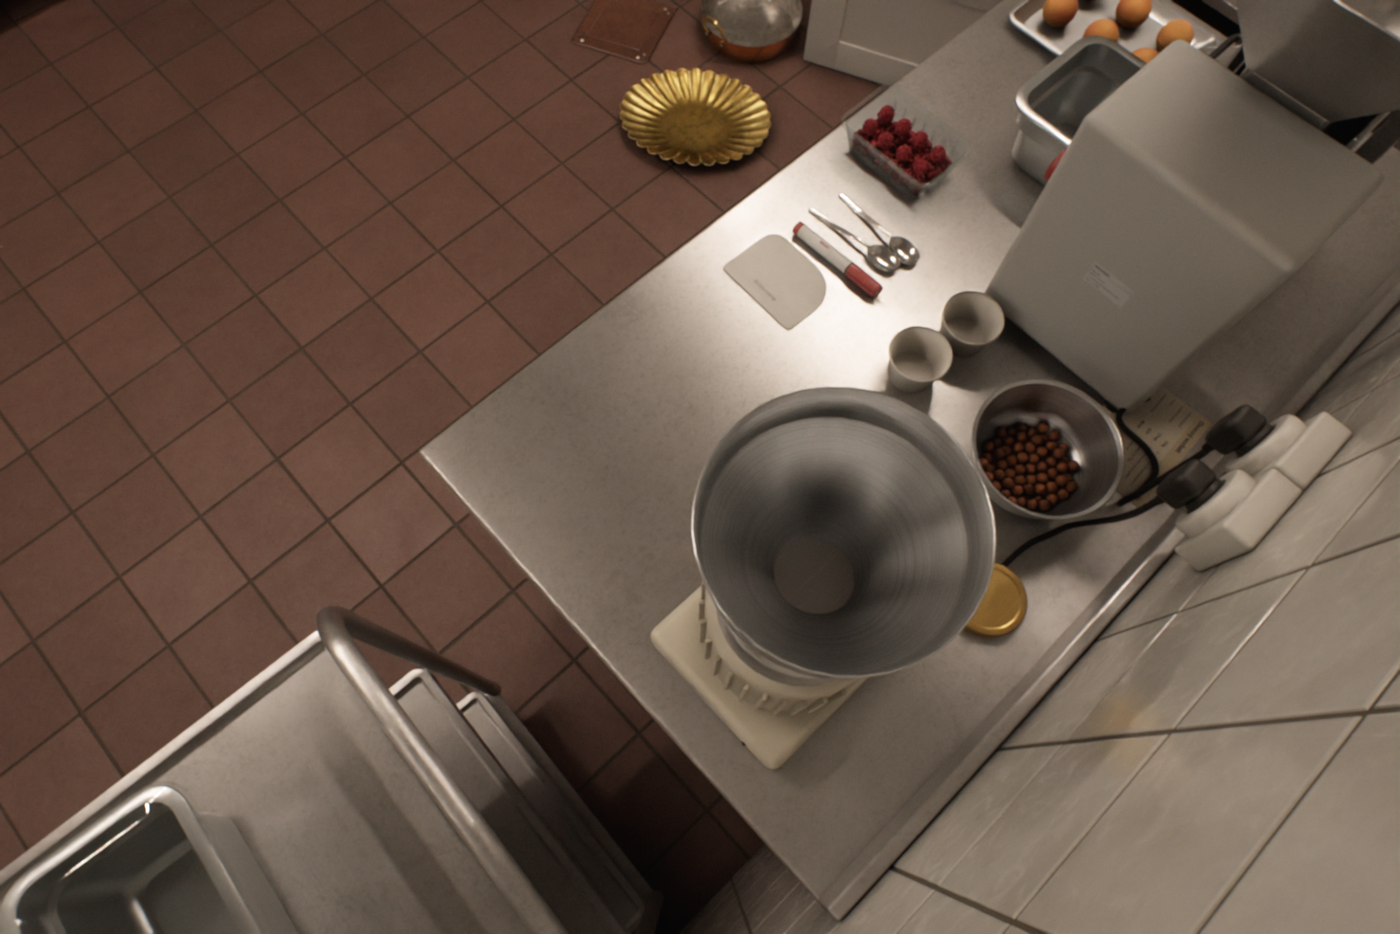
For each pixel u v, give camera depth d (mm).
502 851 724
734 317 980
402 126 2139
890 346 917
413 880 801
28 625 1698
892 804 800
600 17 2265
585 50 2230
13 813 1579
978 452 906
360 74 2196
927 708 831
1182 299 756
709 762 812
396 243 2017
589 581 872
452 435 926
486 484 907
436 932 787
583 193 2071
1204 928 314
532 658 1685
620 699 1660
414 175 2086
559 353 961
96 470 1813
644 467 915
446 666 1200
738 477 529
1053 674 784
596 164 2102
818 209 1033
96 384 1883
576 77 2200
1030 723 749
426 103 2165
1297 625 464
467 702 1470
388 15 2268
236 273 1987
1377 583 428
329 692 860
